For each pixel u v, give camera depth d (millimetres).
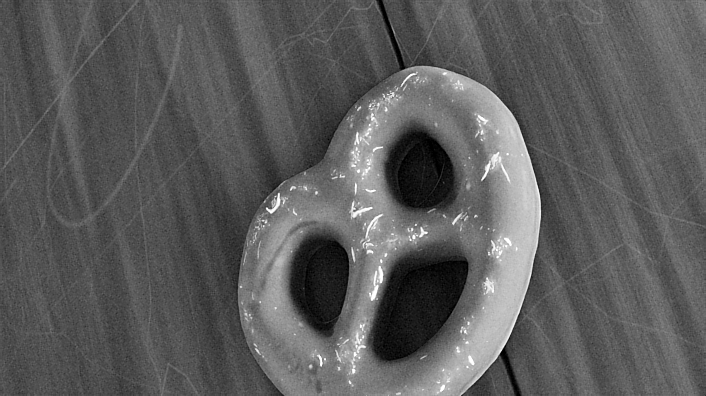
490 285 153
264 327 163
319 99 176
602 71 161
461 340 153
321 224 165
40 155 193
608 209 157
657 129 157
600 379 153
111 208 185
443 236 159
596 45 163
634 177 157
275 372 162
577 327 156
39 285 187
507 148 157
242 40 183
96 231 185
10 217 192
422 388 154
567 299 157
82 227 187
